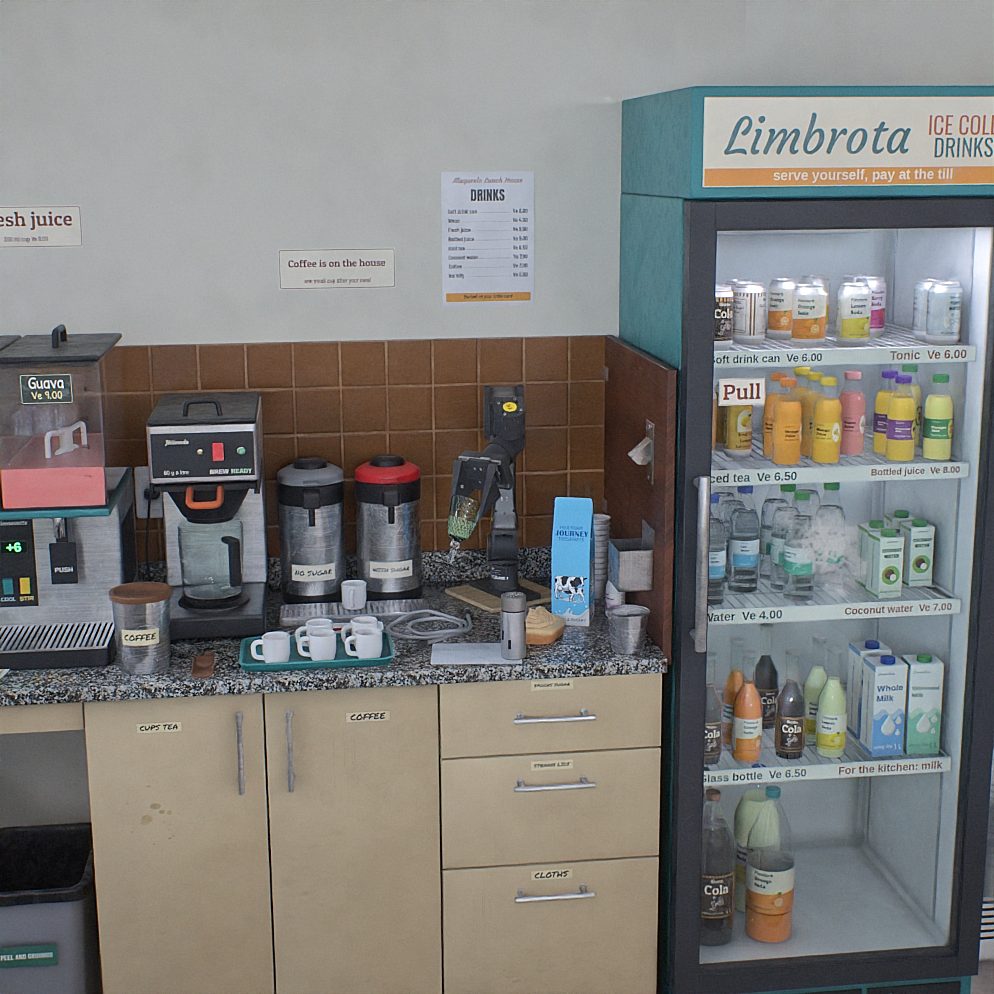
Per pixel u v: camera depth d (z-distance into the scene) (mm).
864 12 3348
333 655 2897
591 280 3395
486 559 3465
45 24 3137
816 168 2750
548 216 3352
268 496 3394
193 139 3222
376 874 2965
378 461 3251
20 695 2765
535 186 3335
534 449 3450
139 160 3217
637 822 3014
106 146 3202
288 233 3288
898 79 3389
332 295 3328
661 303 2980
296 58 3215
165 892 2917
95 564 3030
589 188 3351
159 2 3157
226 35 3187
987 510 2933
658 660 2910
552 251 3370
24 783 3468
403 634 3073
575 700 2943
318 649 2880
